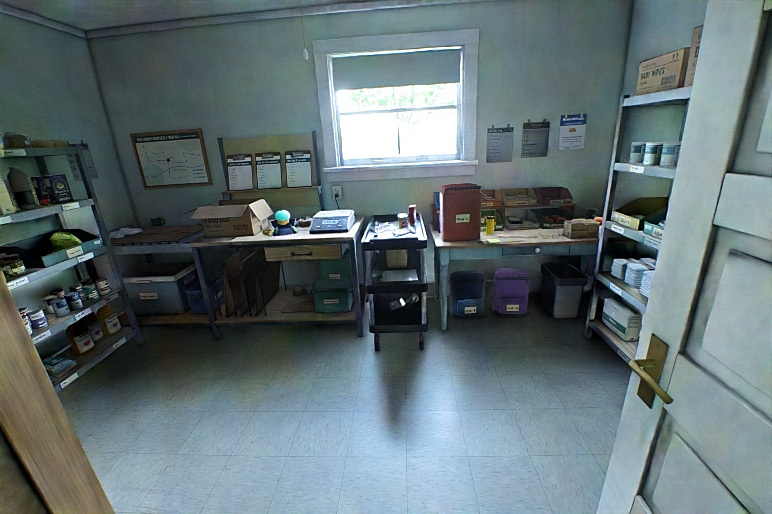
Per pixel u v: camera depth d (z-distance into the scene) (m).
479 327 2.752
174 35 2.689
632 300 1.976
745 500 0.534
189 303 2.835
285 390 2.158
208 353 2.599
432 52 2.650
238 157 2.929
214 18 2.612
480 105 2.764
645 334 0.758
